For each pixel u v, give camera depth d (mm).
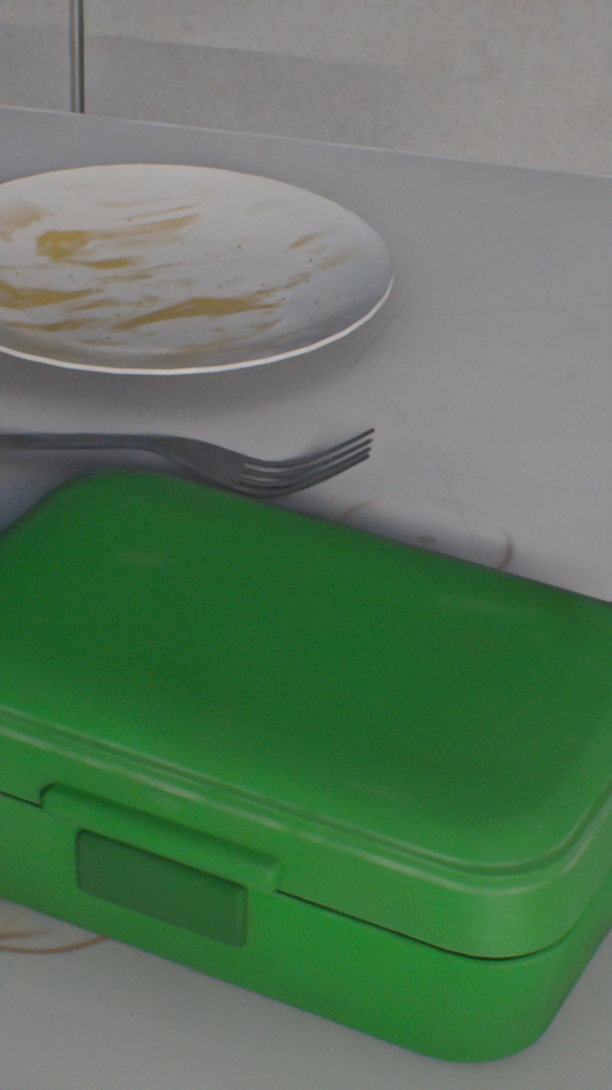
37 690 656
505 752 638
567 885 617
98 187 1090
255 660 670
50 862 672
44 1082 635
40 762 654
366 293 1006
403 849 612
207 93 2436
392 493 898
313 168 1152
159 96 2448
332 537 726
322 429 937
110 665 665
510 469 916
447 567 714
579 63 2342
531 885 609
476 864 607
